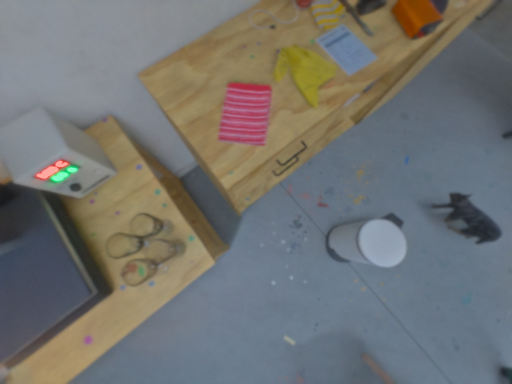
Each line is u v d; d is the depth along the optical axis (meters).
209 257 0.633
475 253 1.425
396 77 1.121
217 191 1.528
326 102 0.675
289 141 0.641
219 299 1.351
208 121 0.657
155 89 0.686
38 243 0.516
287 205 1.504
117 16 0.557
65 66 0.571
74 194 0.641
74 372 0.560
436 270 1.397
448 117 1.684
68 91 0.624
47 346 0.574
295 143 0.702
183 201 1.286
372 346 1.288
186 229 0.653
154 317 1.325
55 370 0.561
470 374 1.253
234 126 0.641
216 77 0.698
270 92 0.665
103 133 0.735
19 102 0.569
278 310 1.336
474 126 1.664
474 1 0.784
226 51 0.724
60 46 0.531
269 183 1.451
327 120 0.739
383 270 1.397
